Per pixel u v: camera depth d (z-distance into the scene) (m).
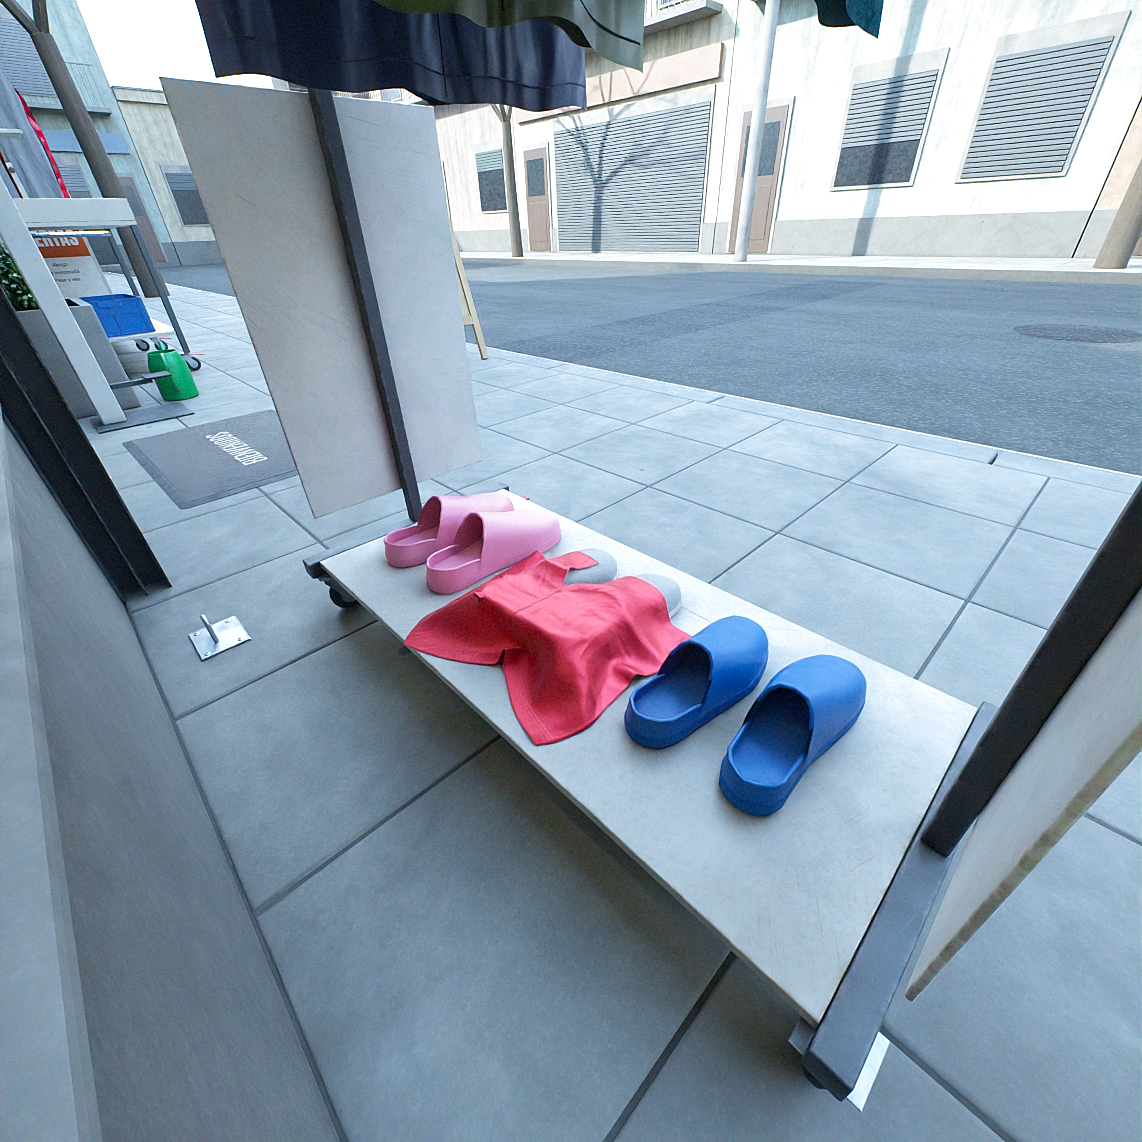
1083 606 0.335
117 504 1.069
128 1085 0.200
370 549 0.995
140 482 1.651
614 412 2.094
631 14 0.559
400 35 0.507
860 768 0.569
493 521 0.890
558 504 1.425
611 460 1.675
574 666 0.646
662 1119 0.445
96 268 3.274
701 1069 0.470
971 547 1.176
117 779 0.397
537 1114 0.450
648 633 0.735
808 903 0.460
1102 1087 0.452
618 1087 0.462
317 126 0.739
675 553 1.196
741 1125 0.440
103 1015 0.209
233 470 1.690
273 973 0.544
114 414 2.153
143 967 0.266
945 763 0.571
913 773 0.562
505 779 0.723
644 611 0.744
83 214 2.477
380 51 0.504
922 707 0.636
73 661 0.462
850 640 0.934
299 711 0.838
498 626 0.746
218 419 2.194
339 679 0.895
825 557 1.162
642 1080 0.467
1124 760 0.203
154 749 0.590
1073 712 0.308
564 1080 0.467
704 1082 0.463
